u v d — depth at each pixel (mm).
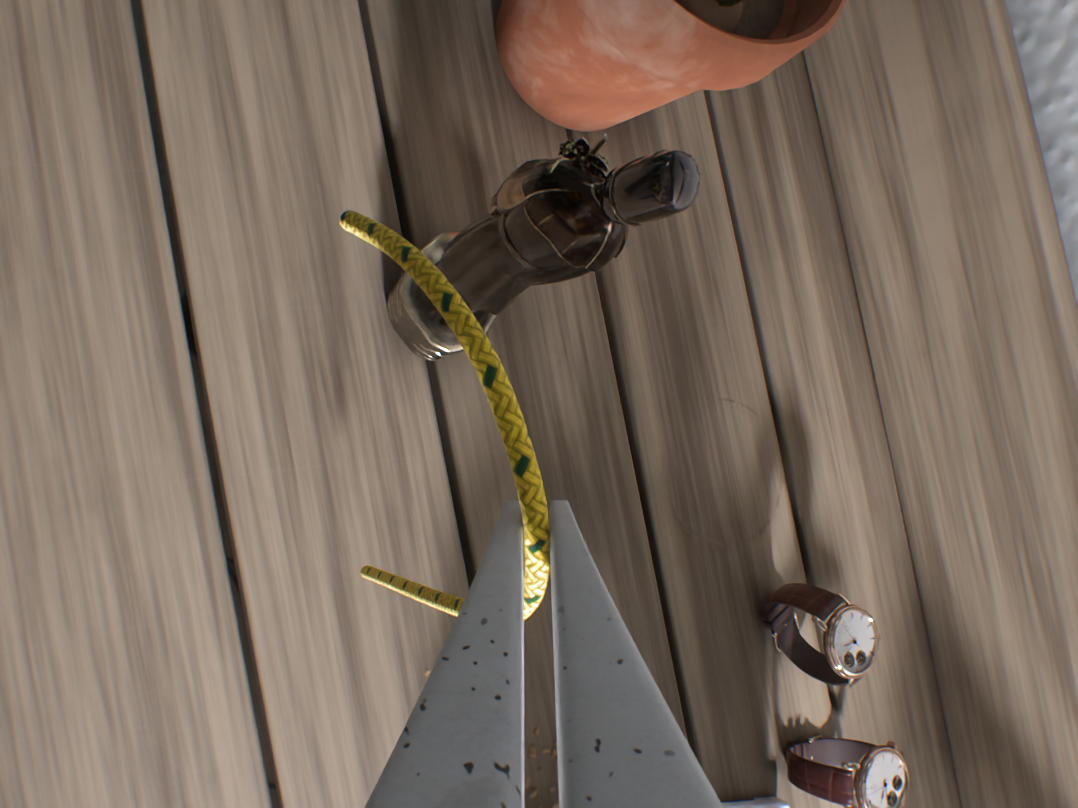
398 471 373
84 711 305
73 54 333
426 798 105
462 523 390
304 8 381
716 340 467
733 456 462
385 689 358
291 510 350
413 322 353
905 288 486
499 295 312
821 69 516
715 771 429
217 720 326
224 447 341
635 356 440
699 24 301
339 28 388
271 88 369
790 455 481
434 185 399
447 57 411
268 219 361
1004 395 439
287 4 377
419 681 365
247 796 327
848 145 507
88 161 330
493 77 422
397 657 362
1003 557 455
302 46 378
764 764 444
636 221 227
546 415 411
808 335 499
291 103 372
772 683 454
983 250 437
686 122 478
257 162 362
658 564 433
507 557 146
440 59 409
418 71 403
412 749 112
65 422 315
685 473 445
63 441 314
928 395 484
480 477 390
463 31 417
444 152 404
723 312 472
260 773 330
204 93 355
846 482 498
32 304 315
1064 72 408
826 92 516
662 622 426
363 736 351
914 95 460
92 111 333
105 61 338
